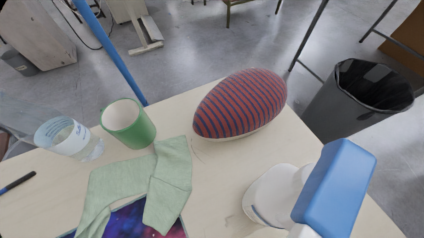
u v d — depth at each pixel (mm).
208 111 305
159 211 290
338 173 101
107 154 360
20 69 1560
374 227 286
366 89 1001
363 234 281
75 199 313
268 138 377
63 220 295
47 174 338
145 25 1984
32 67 1618
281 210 171
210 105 310
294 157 353
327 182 98
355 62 929
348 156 108
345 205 91
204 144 371
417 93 870
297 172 145
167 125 397
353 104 782
